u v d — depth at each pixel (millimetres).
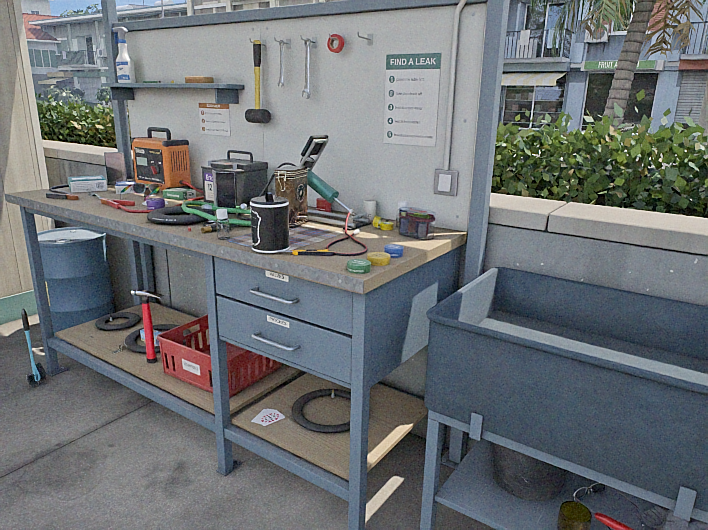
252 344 1702
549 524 1448
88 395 2449
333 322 1482
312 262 1462
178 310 2966
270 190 2313
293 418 1934
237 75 2263
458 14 1661
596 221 1614
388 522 1753
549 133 2225
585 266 1668
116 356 2360
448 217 1862
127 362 2310
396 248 1520
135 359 2337
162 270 2962
